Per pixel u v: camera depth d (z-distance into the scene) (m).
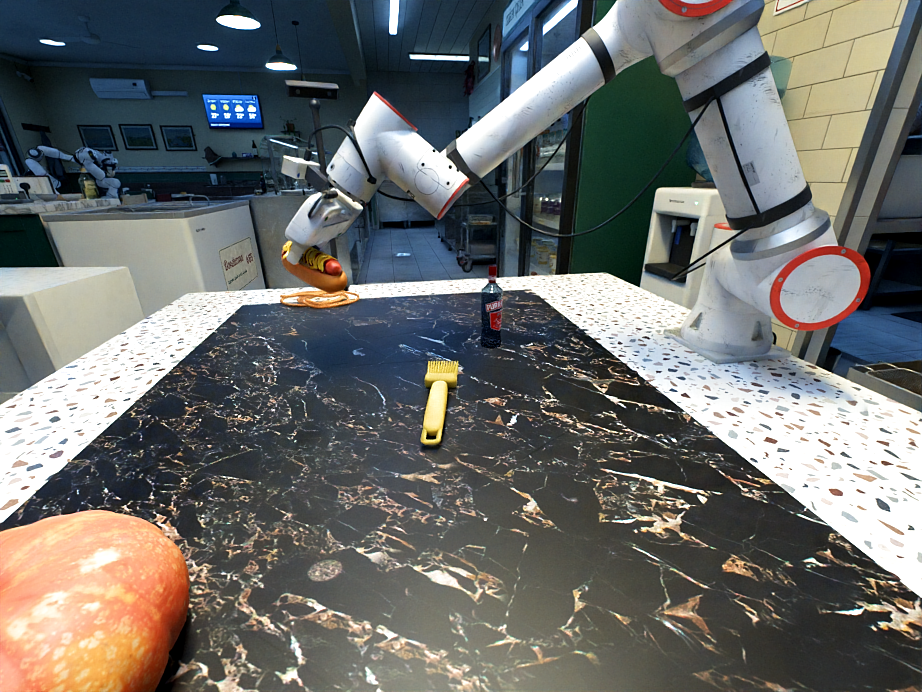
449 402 0.598
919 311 3.215
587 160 1.762
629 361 0.726
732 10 0.449
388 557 0.357
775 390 0.625
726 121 0.497
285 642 0.292
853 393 0.615
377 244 6.622
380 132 0.594
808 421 0.547
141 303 2.116
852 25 1.226
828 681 0.267
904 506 0.407
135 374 0.698
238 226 2.701
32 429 0.547
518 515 0.399
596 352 0.759
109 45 6.220
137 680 0.225
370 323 0.920
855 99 1.233
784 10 1.421
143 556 0.260
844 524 0.387
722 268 0.688
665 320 0.925
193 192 8.107
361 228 5.134
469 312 0.986
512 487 0.435
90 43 5.179
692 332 0.766
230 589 0.330
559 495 0.423
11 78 6.702
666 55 0.502
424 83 8.120
